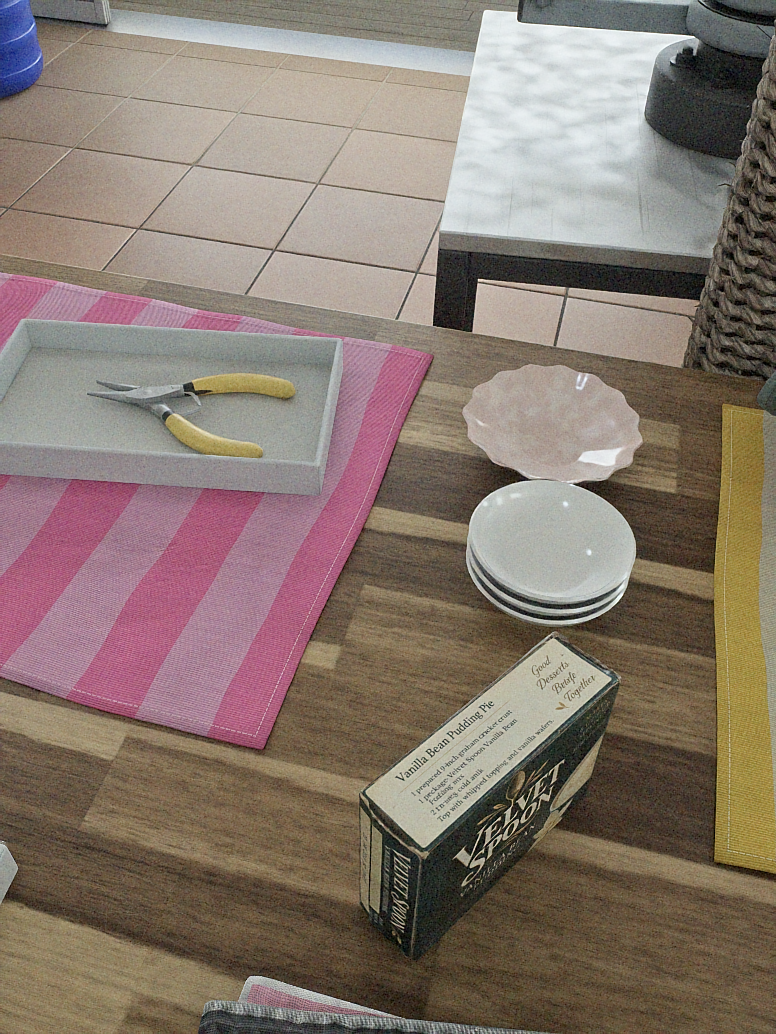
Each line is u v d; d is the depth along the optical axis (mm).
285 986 369
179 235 2226
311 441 593
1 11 2564
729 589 523
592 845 421
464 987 379
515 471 562
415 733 458
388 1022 357
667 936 394
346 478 576
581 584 497
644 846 421
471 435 576
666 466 593
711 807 435
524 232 722
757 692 477
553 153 814
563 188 772
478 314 2029
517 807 363
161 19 3163
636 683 481
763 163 595
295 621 500
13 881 404
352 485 572
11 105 2687
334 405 609
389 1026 355
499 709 365
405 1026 356
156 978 378
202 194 2360
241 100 2747
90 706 463
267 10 3257
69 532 541
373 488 571
